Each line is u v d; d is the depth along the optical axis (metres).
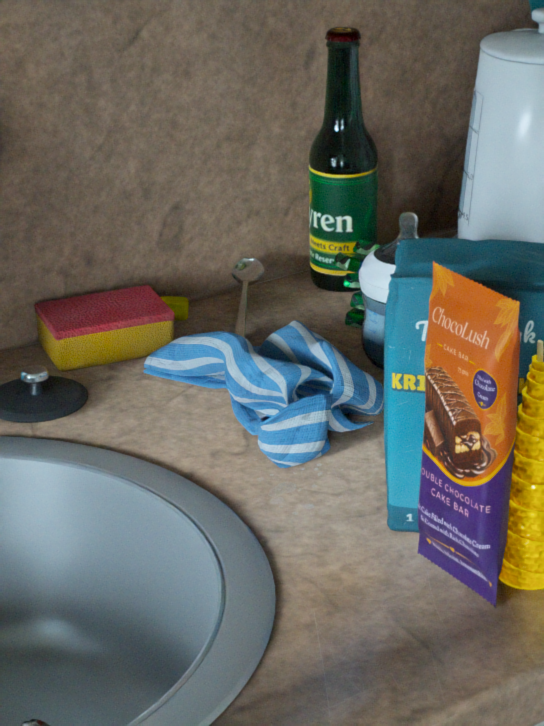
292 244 1.470
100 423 1.206
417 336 0.987
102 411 1.225
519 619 0.958
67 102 1.291
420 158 1.522
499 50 1.331
